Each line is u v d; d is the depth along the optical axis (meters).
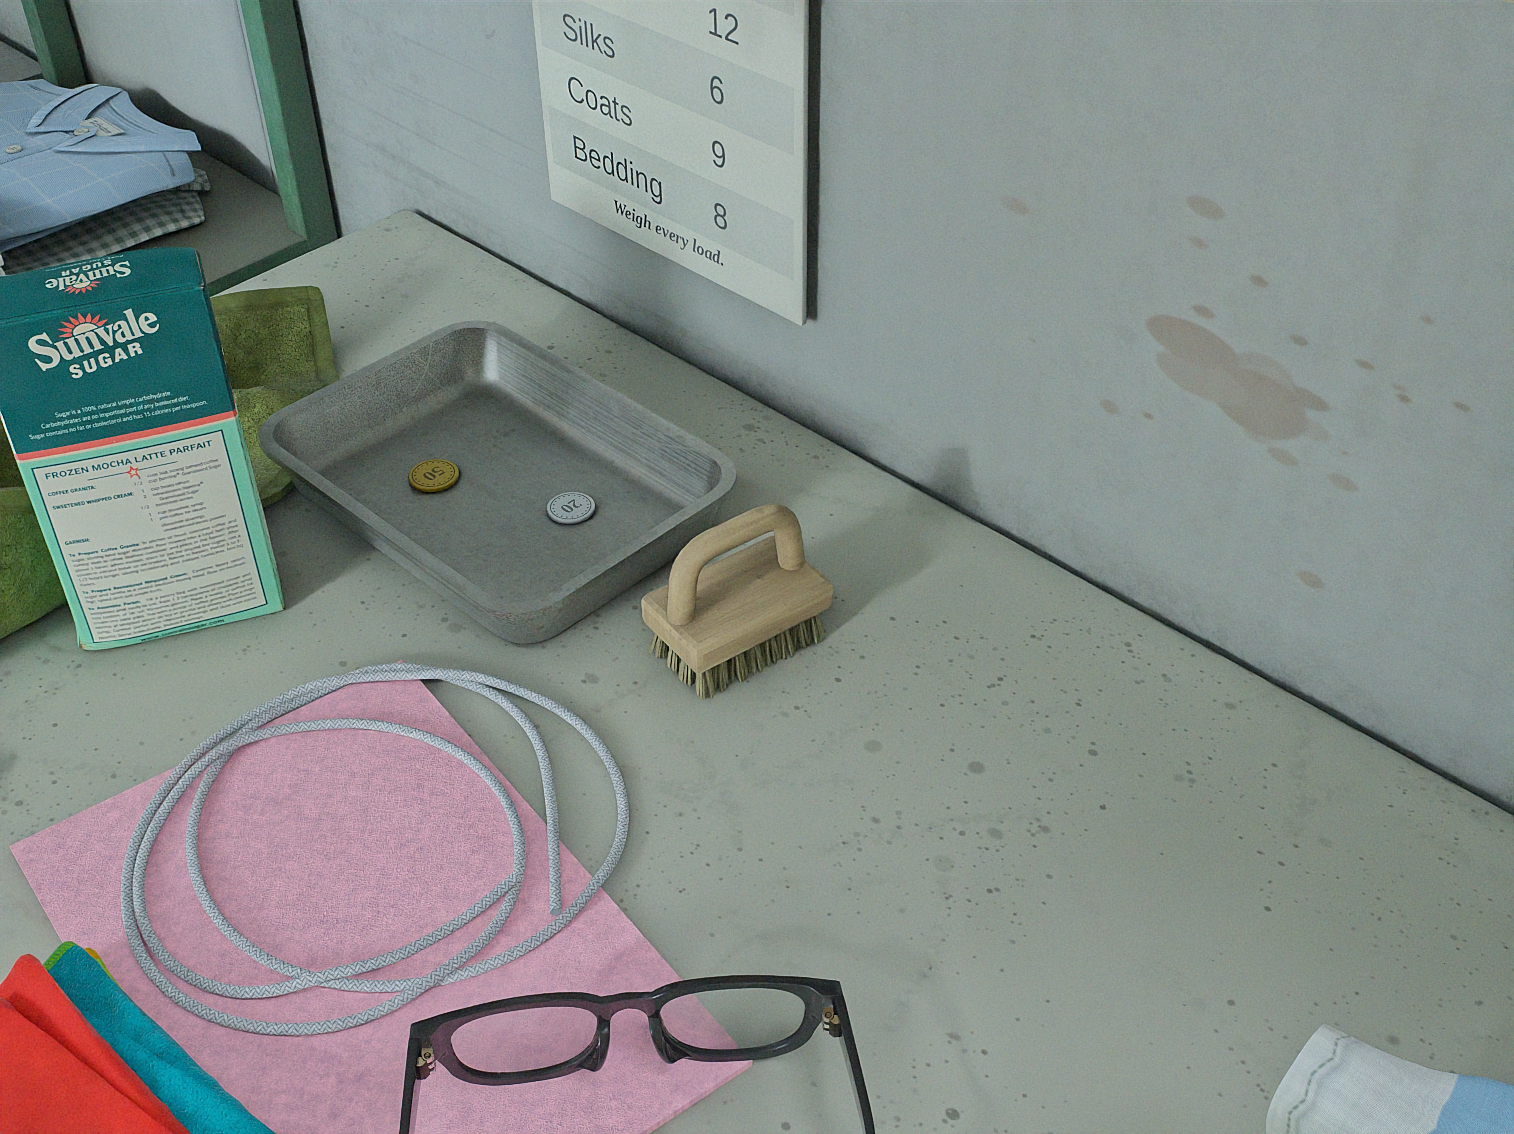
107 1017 0.622
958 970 0.652
